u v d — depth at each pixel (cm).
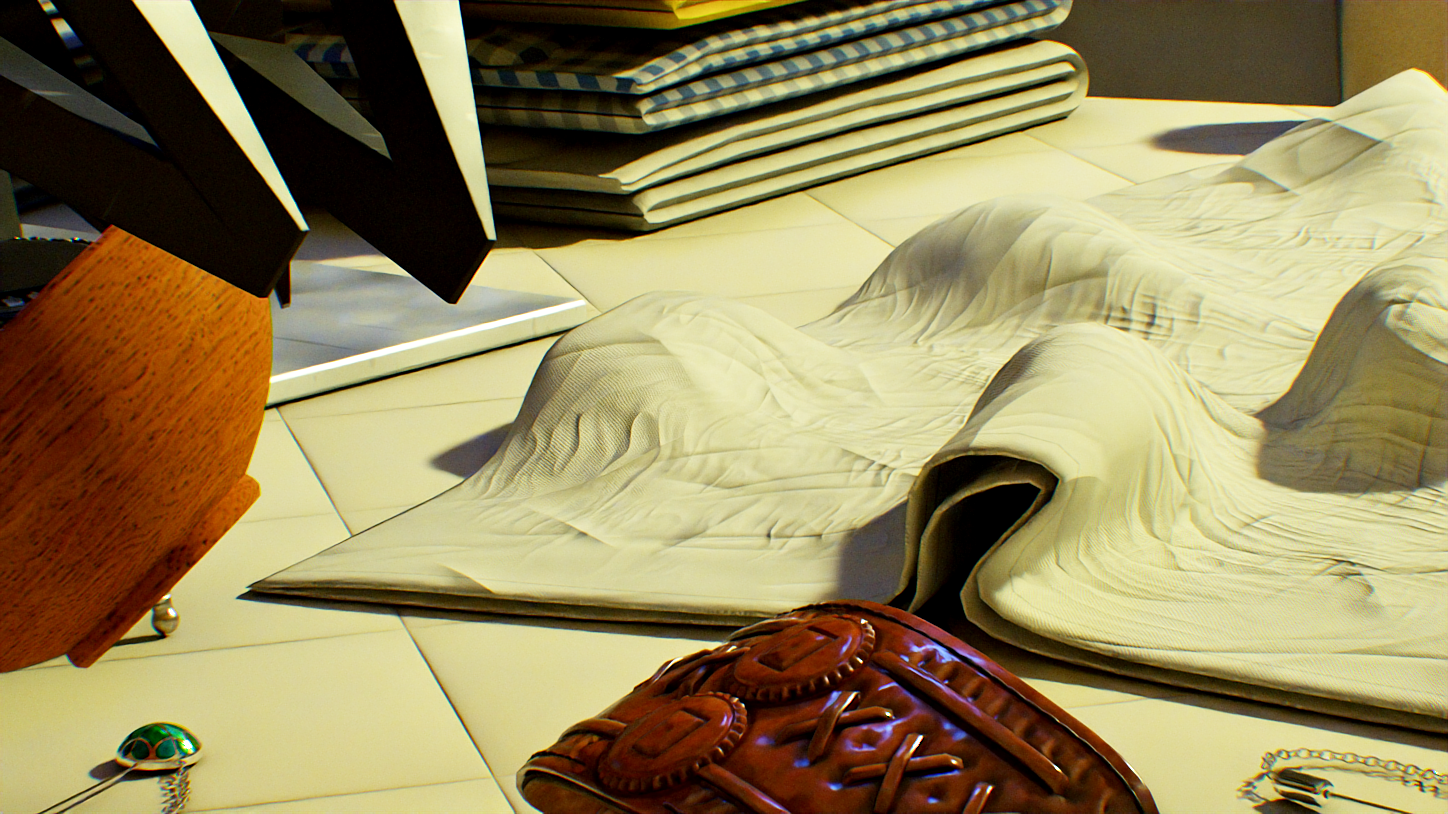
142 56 44.6
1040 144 154.4
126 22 44.5
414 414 111.9
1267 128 155.7
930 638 57.4
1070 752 54.9
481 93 140.8
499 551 94.5
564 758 58.1
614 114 142.8
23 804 78.3
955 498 85.3
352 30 49.3
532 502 99.5
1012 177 147.0
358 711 83.6
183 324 69.5
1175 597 87.6
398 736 81.7
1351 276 123.0
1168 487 91.3
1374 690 79.7
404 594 92.0
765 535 94.8
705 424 102.3
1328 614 85.7
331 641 89.0
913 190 145.2
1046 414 86.5
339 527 99.4
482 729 81.9
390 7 48.9
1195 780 76.3
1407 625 84.6
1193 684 81.8
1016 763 54.9
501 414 111.4
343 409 113.0
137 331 68.6
